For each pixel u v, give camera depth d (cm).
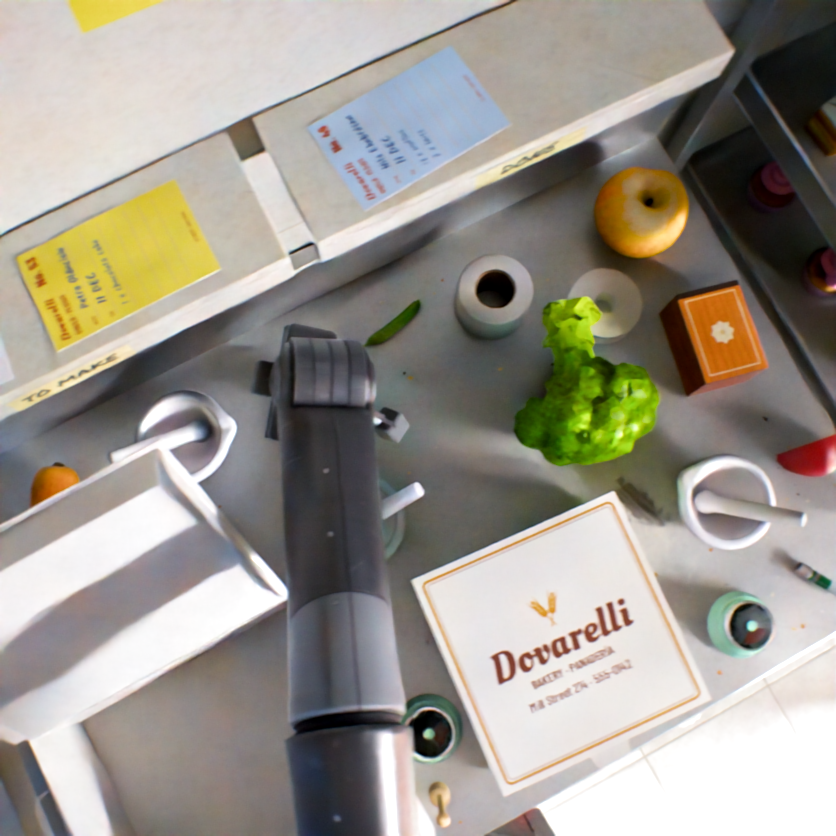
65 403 88.2
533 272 97.0
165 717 87.0
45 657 66.4
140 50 47.6
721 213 113.5
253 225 57.4
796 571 89.7
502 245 97.6
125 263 56.6
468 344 95.2
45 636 64.4
